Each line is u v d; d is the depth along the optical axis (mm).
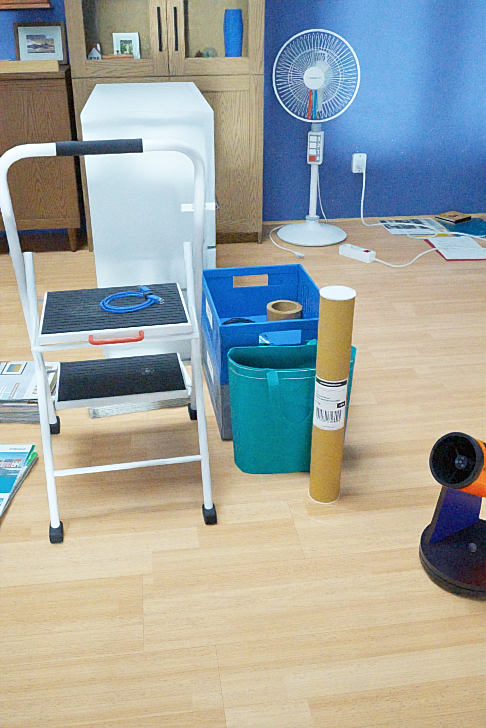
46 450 1459
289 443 1632
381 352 2263
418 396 2012
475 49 3296
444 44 3267
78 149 1271
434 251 3169
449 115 3428
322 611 1304
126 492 1624
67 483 1654
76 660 1206
